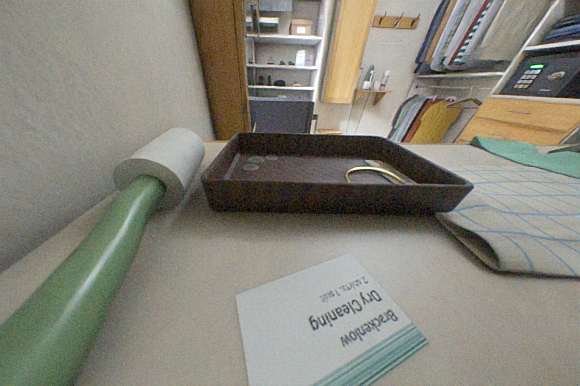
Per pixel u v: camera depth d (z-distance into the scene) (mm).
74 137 149
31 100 122
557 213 156
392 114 2378
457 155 290
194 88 398
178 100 326
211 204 143
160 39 272
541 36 1193
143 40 234
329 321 81
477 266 110
